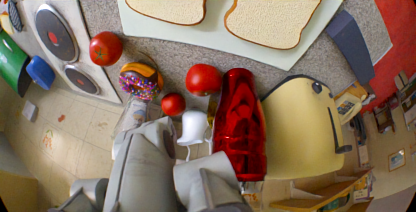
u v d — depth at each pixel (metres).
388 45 0.077
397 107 0.834
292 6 0.110
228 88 0.217
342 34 0.108
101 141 0.390
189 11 0.138
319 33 0.137
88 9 0.137
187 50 0.219
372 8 0.058
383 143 1.122
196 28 0.171
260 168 0.142
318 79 0.226
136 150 0.051
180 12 0.140
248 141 0.157
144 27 0.172
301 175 0.149
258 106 0.191
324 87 0.214
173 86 0.316
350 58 0.133
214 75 0.213
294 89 0.210
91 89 0.352
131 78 0.223
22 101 0.261
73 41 0.181
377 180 0.902
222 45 0.192
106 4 0.137
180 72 0.270
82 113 0.409
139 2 0.126
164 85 0.316
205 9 0.138
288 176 0.168
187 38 0.187
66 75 0.291
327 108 0.185
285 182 0.487
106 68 0.275
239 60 0.225
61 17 0.124
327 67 0.193
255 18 0.135
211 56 0.225
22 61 0.166
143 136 0.062
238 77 0.222
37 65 0.209
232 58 0.223
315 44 0.162
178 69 0.262
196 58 0.233
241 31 0.154
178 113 0.322
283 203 0.382
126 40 0.203
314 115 0.172
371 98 0.601
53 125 0.328
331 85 0.231
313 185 0.499
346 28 0.098
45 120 0.315
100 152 0.370
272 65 0.211
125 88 0.258
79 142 0.354
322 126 0.162
